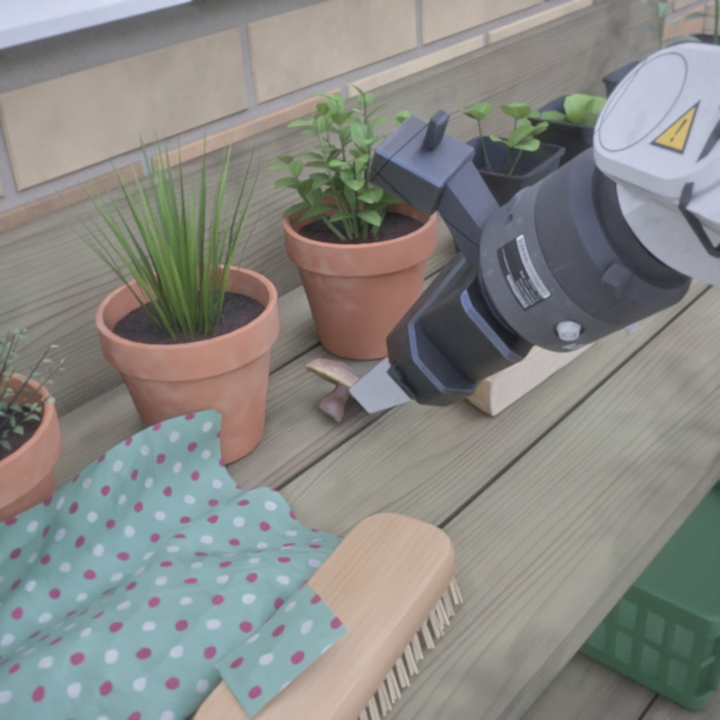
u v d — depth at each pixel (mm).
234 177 770
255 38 776
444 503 600
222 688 424
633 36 1215
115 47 684
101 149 695
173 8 711
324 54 841
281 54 803
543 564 549
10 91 632
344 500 608
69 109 666
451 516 593
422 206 518
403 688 481
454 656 496
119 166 716
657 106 404
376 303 715
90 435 687
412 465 635
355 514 596
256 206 798
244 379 611
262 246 818
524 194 500
